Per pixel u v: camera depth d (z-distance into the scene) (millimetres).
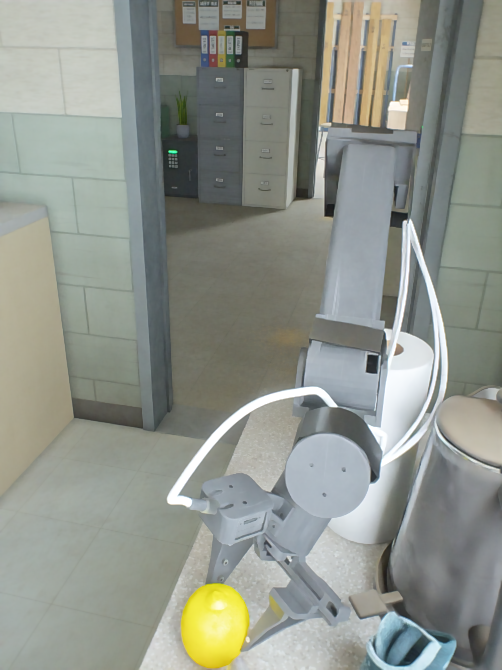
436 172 1778
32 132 2015
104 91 1899
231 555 553
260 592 601
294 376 2872
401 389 577
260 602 590
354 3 11972
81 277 2210
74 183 2057
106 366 2355
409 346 616
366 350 478
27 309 2073
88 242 2141
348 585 612
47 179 2075
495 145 1701
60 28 1849
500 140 1693
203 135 5946
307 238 5092
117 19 1787
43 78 1928
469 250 1841
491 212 1779
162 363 2419
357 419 446
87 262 2177
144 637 1565
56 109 1961
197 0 5994
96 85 1897
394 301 3799
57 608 1641
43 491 2078
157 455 2280
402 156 571
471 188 1764
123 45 1814
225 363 2978
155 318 2280
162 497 2064
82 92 1917
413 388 582
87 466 2210
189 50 6230
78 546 1850
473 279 1875
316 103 6145
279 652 541
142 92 1924
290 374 2889
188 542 1875
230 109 5780
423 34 5451
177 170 6362
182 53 6259
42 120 1988
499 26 1580
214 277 4138
